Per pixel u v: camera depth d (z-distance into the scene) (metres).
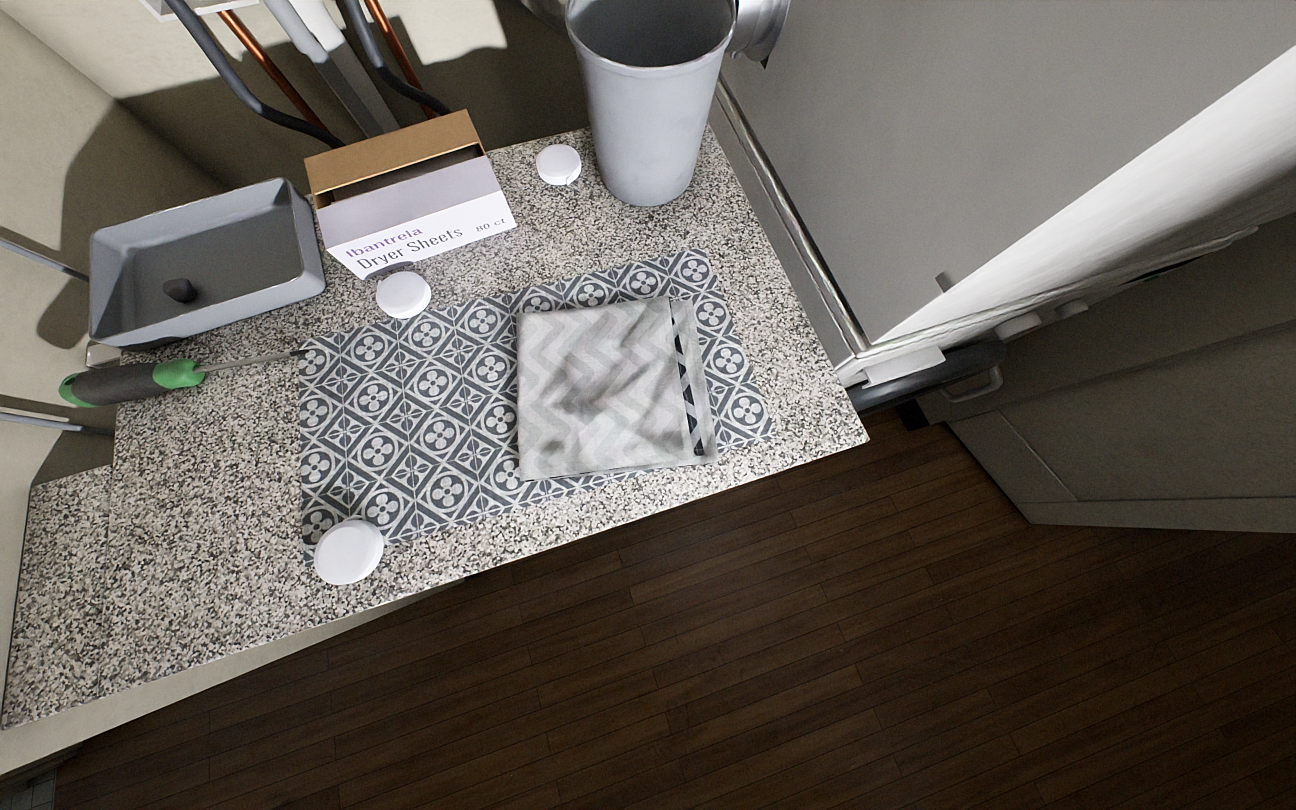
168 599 0.319
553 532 0.333
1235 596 1.147
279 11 0.427
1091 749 1.039
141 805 1.007
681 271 0.408
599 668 1.096
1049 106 0.236
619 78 0.300
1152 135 0.201
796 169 0.477
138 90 0.530
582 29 0.332
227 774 1.026
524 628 1.125
